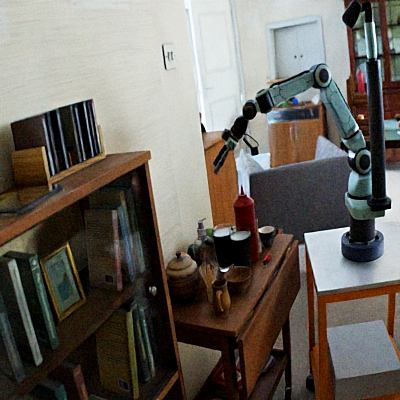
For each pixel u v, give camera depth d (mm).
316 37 4947
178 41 1717
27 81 1047
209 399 1588
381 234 1402
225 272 1347
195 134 1848
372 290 1237
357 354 1500
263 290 1329
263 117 5519
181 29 1738
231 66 5419
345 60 4715
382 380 1384
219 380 1622
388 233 1502
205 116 5193
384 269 1282
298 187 2463
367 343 1539
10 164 1007
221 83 5329
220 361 1810
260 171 2470
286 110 4855
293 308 2506
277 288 1398
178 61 1718
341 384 1417
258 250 1552
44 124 889
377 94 1169
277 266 1454
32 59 1058
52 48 1120
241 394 1554
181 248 1749
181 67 1740
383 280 1227
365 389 1406
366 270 1307
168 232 1661
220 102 5343
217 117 5335
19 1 1006
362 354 1491
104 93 1322
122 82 1401
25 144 942
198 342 1255
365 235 1364
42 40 1086
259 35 5221
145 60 1515
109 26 1333
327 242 1558
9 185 1005
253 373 1214
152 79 1556
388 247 1405
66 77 1173
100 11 1291
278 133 4973
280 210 2502
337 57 4758
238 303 1267
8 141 999
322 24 4741
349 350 1534
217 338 1208
